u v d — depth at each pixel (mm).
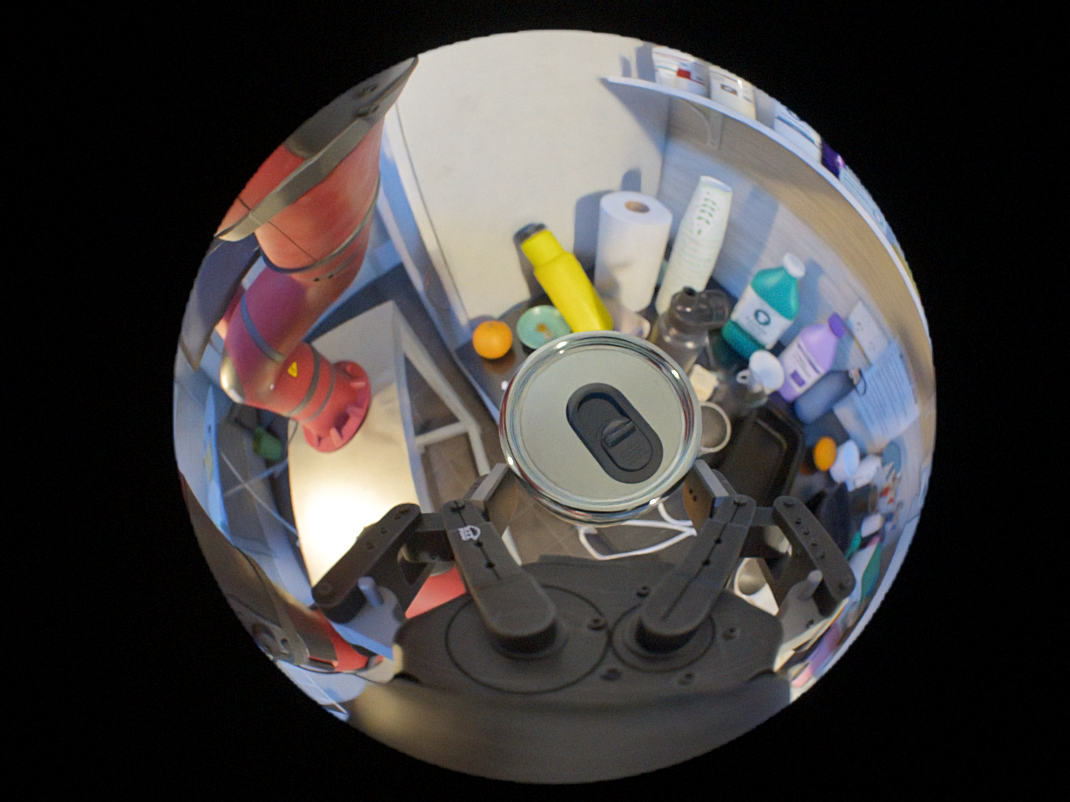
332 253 144
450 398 1082
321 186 51
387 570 70
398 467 494
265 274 191
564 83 233
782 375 491
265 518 1103
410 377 1623
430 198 336
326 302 279
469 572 60
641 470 116
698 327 339
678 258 479
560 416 129
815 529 59
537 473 119
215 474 517
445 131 246
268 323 212
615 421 124
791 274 361
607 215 439
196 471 419
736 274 608
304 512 455
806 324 502
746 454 504
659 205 448
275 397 324
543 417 129
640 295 586
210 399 667
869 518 368
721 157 384
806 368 444
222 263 109
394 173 285
